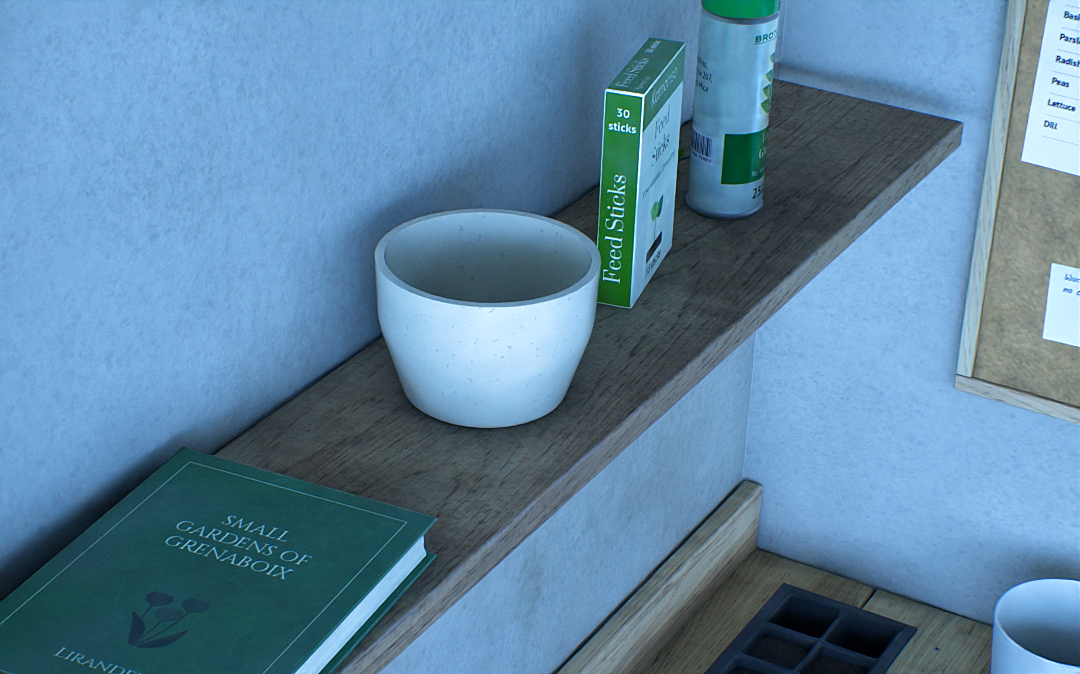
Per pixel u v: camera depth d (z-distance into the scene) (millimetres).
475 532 1112
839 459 1870
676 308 1340
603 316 1328
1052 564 1804
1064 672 1638
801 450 1886
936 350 1779
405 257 1236
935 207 1728
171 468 1111
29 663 964
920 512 1849
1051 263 1683
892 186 1518
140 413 1112
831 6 1704
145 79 1043
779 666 1709
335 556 1046
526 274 1263
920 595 1883
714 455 1853
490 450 1184
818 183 1515
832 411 1854
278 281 1192
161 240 1089
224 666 966
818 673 1719
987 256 1704
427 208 1313
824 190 1505
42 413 1043
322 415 1211
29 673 957
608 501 1678
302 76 1159
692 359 1283
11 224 987
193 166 1096
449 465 1169
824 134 1593
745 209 1458
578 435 1201
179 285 1112
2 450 1024
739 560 1914
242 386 1188
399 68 1242
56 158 1002
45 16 969
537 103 1401
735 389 1855
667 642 1811
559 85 1421
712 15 1401
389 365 1264
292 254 1197
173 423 1141
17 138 975
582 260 1225
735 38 1398
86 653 971
